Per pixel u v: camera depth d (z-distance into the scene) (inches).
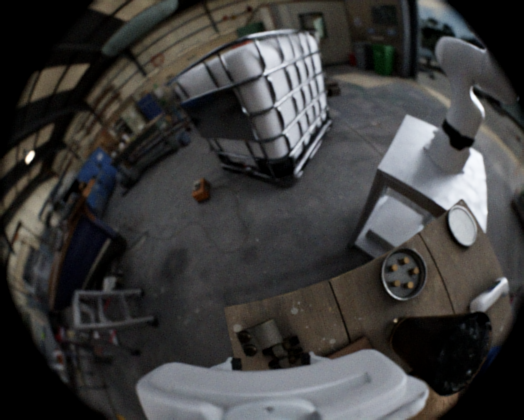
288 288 37.66
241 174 66.62
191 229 59.15
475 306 2.84
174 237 59.97
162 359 31.23
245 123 35.81
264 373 3.30
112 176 144.03
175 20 108.27
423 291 6.09
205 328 36.44
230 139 45.96
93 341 17.03
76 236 29.45
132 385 22.00
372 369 2.28
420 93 68.38
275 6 75.68
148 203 83.96
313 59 36.18
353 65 131.69
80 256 31.79
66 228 30.29
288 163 48.77
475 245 5.17
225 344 32.59
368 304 7.26
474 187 8.44
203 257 50.41
